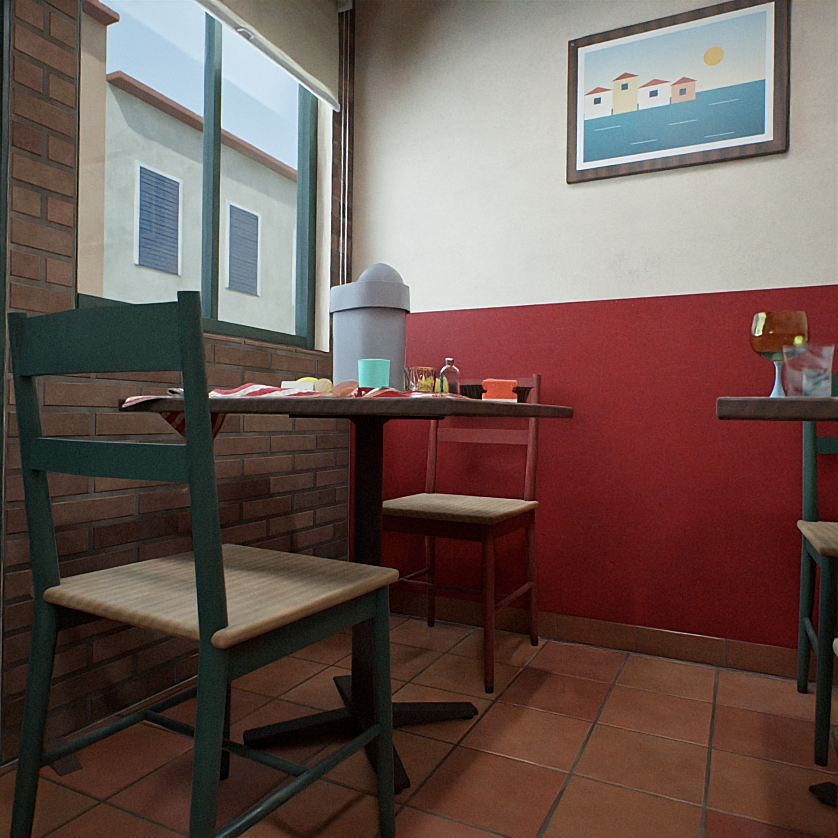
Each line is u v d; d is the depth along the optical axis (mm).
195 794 764
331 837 1112
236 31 1867
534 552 2041
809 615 1705
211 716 770
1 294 1311
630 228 2032
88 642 1495
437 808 1199
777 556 1847
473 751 1405
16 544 1341
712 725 1545
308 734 1428
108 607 877
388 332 1602
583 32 2102
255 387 1476
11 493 1331
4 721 1324
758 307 1873
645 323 2010
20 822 935
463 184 2284
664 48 1968
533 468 2042
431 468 2206
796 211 1833
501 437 2126
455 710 1534
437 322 2324
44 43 1383
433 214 2335
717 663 1913
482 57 2256
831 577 1366
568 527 2110
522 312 2185
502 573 2208
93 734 1037
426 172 2348
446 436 2212
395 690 1717
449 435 2208
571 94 2092
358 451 1472
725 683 1788
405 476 2376
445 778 1299
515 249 2198
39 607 952
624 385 2036
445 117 2317
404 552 2375
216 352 1846
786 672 1835
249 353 1970
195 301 743
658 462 1990
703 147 1917
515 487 2191
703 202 1940
